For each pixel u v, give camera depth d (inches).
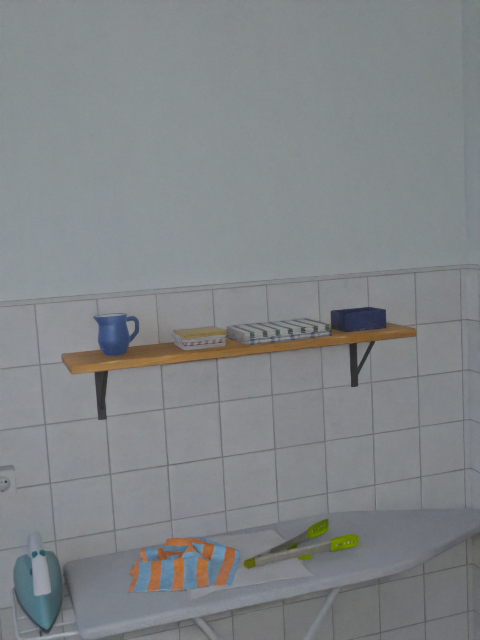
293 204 84.93
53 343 77.85
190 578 71.90
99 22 76.64
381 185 88.06
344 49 85.06
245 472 85.76
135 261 80.05
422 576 94.43
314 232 86.03
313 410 87.66
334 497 89.57
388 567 73.50
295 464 87.60
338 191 86.47
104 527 81.33
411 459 92.35
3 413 76.97
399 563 74.01
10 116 74.88
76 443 79.55
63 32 75.67
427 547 76.93
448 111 89.86
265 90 82.68
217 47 80.60
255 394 85.25
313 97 84.47
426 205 90.13
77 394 79.10
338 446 89.10
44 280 77.36
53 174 76.66
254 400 85.29
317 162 85.34
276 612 88.65
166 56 79.03
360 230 87.78
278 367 85.80
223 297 83.03
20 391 77.29
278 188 84.20
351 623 91.91
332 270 87.16
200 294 82.18
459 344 92.92
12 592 73.84
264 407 85.74
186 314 81.91
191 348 75.81
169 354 73.84
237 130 82.13
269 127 83.22
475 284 90.73
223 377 83.88
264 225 84.11
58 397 78.52
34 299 76.81
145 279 80.56
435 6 88.04
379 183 87.96
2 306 75.98
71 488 79.83
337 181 86.31
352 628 92.02
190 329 78.98
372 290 88.55
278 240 84.78
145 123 79.02
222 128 81.60
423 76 88.41
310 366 87.02
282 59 82.94
